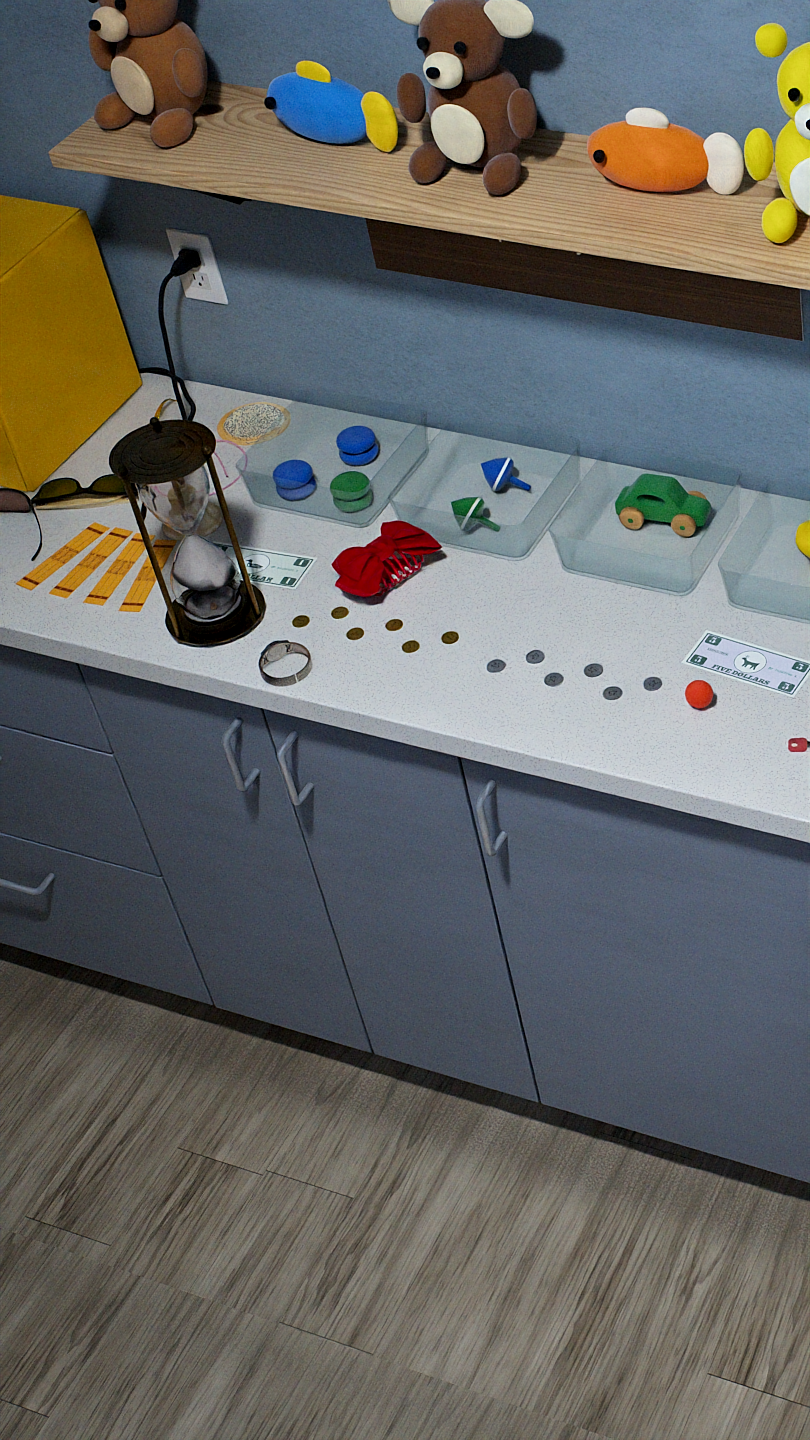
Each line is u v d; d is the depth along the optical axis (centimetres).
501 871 264.8
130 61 246.6
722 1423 274.7
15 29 270.4
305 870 281.6
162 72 247.5
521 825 256.4
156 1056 324.1
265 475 283.7
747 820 234.7
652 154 232.0
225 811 278.8
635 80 241.3
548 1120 311.8
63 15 265.8
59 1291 294.0
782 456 272.6
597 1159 306.2
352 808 267.3
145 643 258.7
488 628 257.8
